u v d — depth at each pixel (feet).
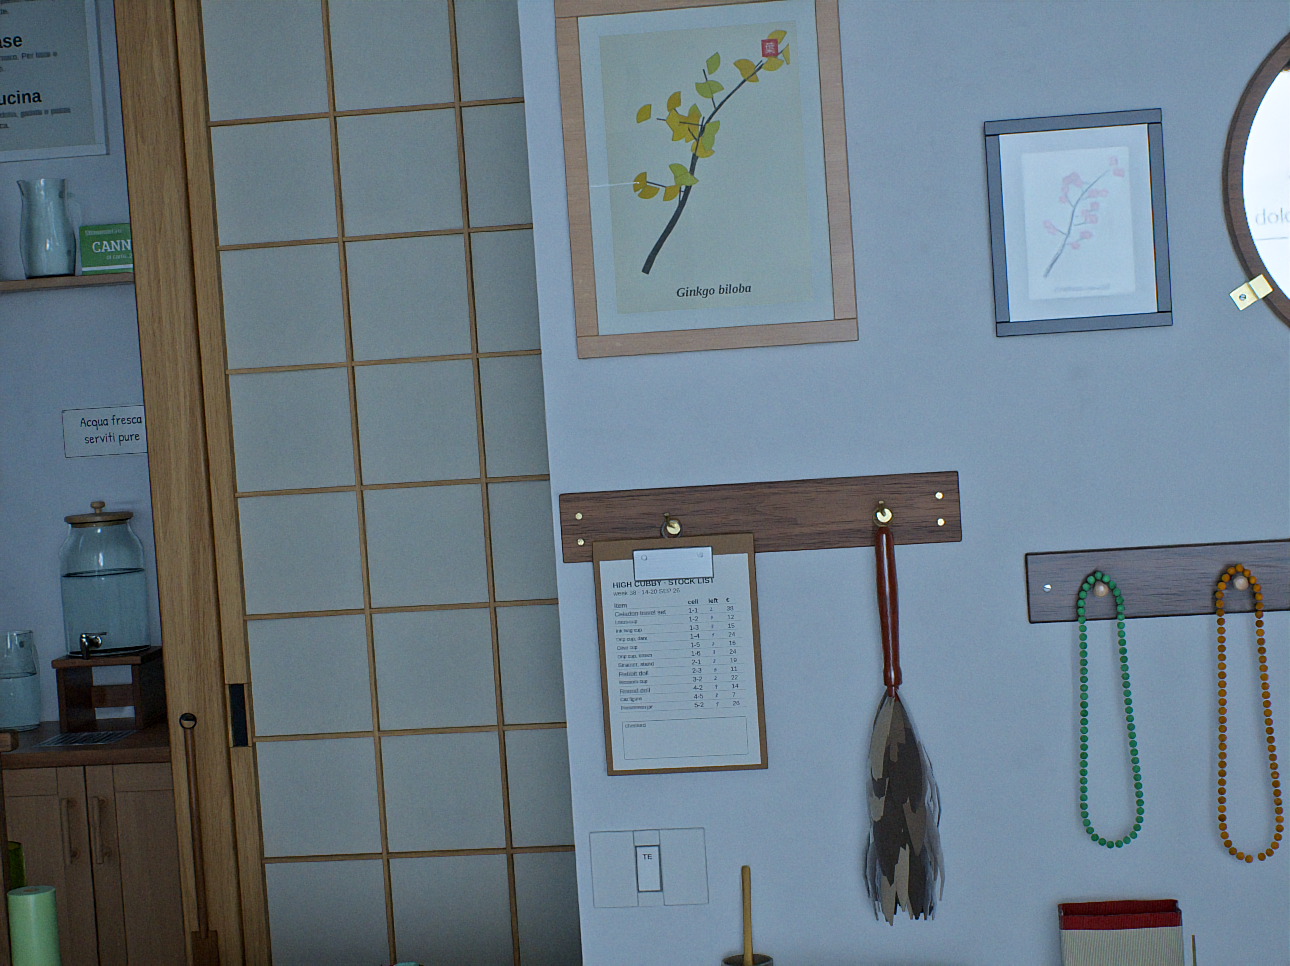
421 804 12.442
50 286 17.704
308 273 12.355
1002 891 8.748
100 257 17.731
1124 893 8.696
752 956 8.707
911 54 8.619
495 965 12.443
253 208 12.370
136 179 12.332
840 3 8.638
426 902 12.468
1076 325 8.529
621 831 8.880
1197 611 8.551
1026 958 8.751
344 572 12.421
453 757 12.408
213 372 12.378
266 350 12.404
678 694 8.713
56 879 17.006
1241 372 8.545
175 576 12.425
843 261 8.612
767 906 8.853
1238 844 8.639
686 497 8.744
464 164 12.202
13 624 18.404
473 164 12.223
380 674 12.429
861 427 8.714
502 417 12.279
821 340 8.638
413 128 12.249
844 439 8.724
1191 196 8.531
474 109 12.207
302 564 12.445
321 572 12.435
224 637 12.450
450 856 12.439
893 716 8.537
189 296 12.338
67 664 17.658
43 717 18.417
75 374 18.236
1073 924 8.347
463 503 12.327
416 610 12.341
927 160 8.633
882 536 8.521
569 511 8.797
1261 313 8.525
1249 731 8.612
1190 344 8.560
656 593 8.702
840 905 8.821
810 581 8.767
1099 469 8.622
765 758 8.694
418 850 12.457
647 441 8.809
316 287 12.355
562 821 12.359
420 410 12.327
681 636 8.700
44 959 8.971
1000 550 8.680
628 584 8.712
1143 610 8.574
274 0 12.297
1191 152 8.523
